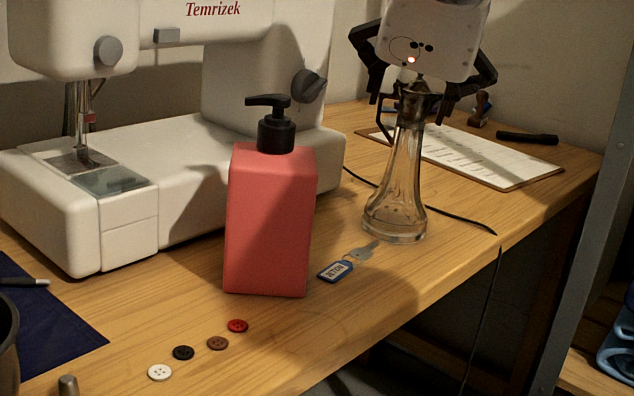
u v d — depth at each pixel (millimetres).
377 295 603
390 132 1120
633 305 851
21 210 586
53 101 809
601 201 791
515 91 1291
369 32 614
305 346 514
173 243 628
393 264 666
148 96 932
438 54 588
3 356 337
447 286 668
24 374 433
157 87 940
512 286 1413
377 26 605
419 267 666
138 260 612
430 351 1560
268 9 667
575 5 1157
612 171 771
